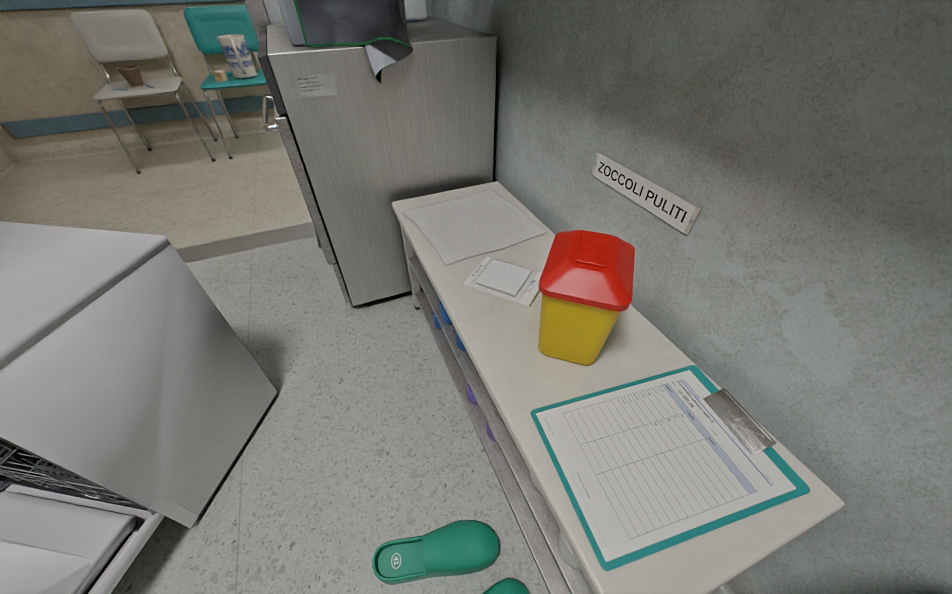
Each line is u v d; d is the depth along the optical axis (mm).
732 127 511
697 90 542
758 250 525
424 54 925
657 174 649
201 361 834
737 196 531
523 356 666
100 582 671
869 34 366
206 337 840
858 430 472
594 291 523
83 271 633
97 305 614
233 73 2362
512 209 1054
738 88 490
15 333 526
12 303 574
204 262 1656
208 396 863
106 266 642
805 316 492
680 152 596
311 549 835
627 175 710
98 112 2526
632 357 661
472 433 1036
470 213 1043
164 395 752
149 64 2469
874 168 390
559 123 867
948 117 335
